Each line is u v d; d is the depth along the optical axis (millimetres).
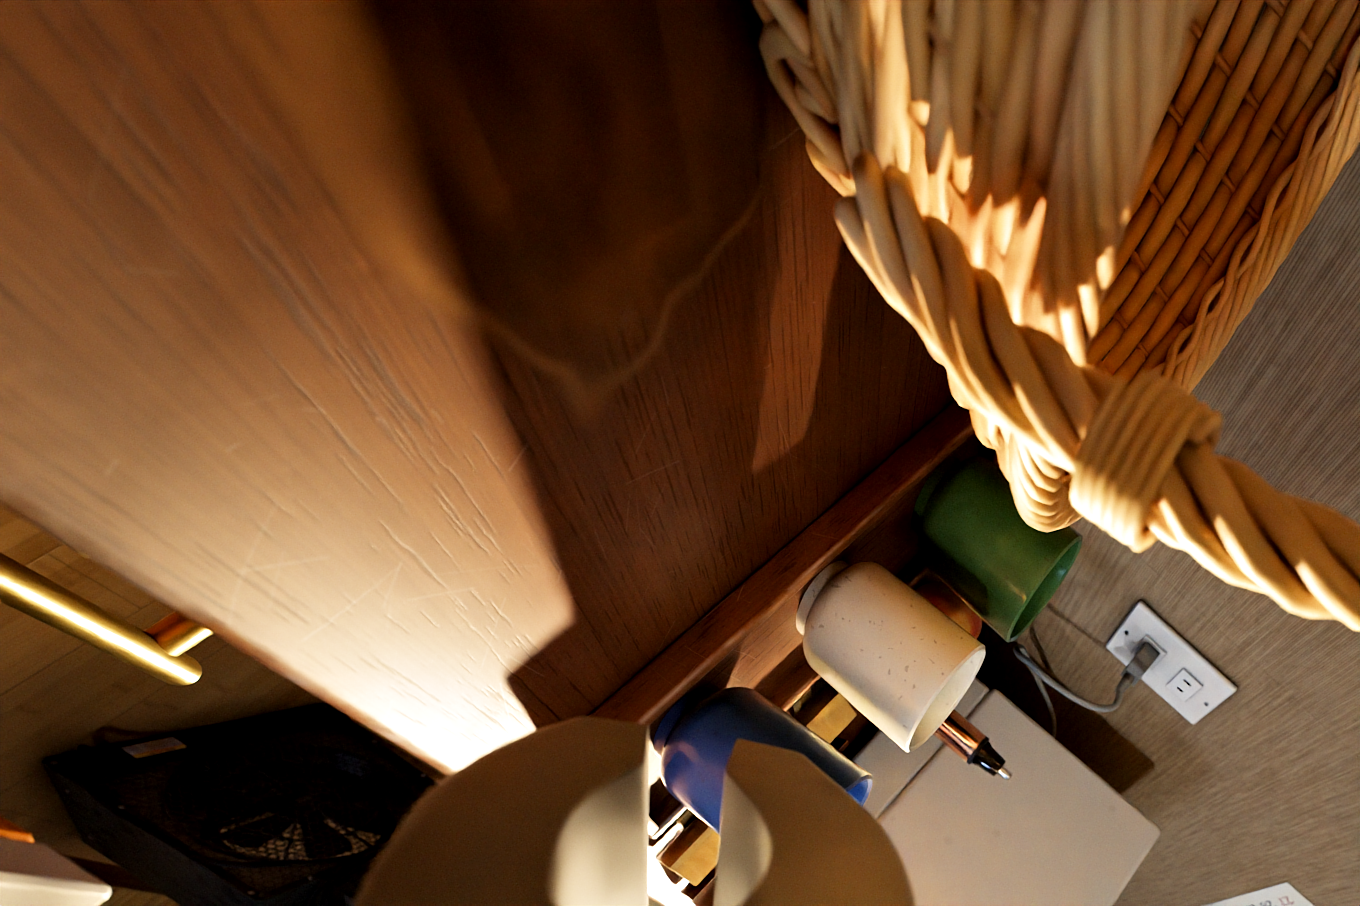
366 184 100
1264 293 328
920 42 94
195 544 111
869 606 288
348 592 137
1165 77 76
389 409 121
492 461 144
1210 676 545
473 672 178
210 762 884
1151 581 511
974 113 95
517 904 74
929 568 354
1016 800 590
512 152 111
